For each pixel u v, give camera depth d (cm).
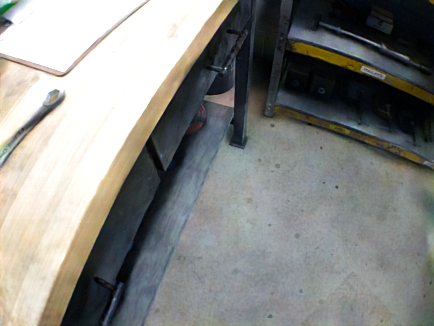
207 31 33.9
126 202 35.7
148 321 94.1
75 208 21.0
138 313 78.1
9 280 17.7
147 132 27.9
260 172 122.9
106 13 34.0
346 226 110.3
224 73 46.7
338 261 103.5
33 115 25.2
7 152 23.1
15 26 36.4
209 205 116.3
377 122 120.8
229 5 38.2
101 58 29.5
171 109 40.8
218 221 113.1
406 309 90.4
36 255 18.9
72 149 23.6
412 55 91.0
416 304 90.7
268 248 107.4
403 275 97.9
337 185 119.2
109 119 25.1
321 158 125.7
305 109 123.9
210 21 33.5
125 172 25.9
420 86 83.6
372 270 100.5
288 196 117.5
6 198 21.3
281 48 98.7
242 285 100.8
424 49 89.8
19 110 26.5
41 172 22.6
